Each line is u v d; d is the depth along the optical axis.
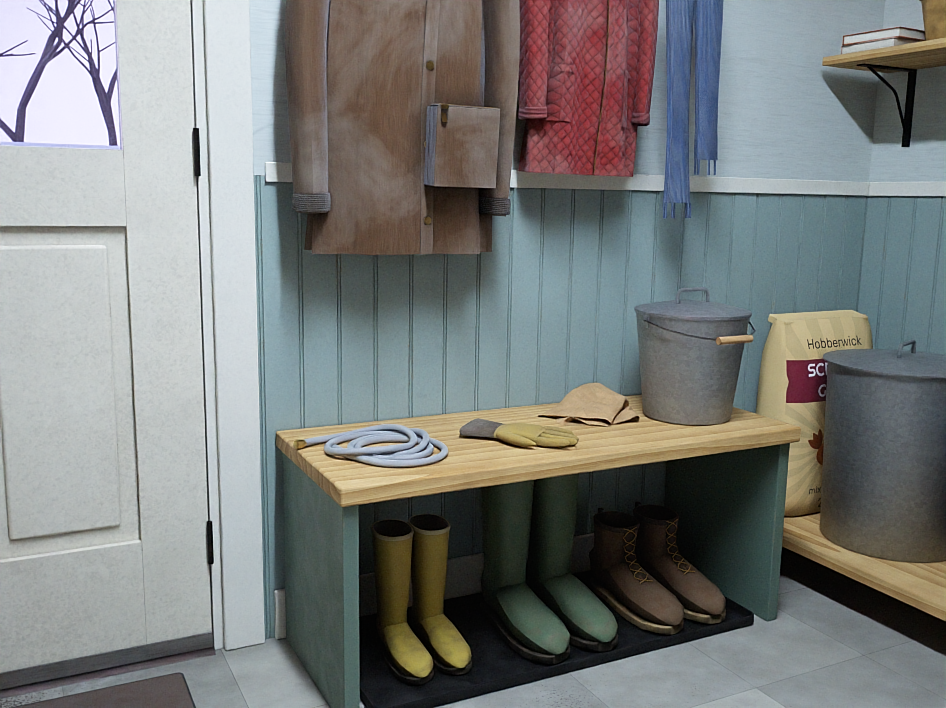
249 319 1.823
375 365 1.982
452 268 2.028
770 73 2.352
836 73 2.456
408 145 1.787
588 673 1.850
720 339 1.915
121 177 1.692
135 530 1.820
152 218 1.728
